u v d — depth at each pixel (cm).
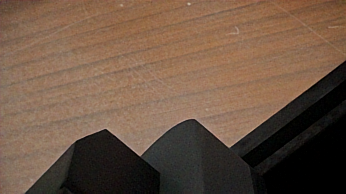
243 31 18.7
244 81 18.5
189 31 19.1
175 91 19.0
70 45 20.2
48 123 20.1
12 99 20.6
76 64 20.1
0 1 21.2
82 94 19.9
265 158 7.6
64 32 20.4
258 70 18.4
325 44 17.9
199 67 18.9
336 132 6.9
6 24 21.1
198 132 5.9
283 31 18.3
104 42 19.9
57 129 20.0
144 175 5.7
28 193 5.3
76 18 20.3
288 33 18.3
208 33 19.0
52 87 20.2
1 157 20.5
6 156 20.4
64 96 20.1
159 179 5.8
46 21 20.6
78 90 20.0
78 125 19.8
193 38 19.1
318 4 18.1
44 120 20.2
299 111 7.5
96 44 20.0
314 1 18.2
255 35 18.6
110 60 19.8
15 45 20.8
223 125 18.5
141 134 19.2
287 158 6.9
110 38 19.9
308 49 18.1
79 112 19.8
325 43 17.9
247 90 18.4
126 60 19.6
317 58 17.9
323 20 18.0
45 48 20.5
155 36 19.4
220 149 5.9
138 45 19.6
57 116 20.0
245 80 18.5
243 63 18.5
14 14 21.0
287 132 7.5
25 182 20.1
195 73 18.9
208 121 18.6
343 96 7.4
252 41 18.6
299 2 18.3
